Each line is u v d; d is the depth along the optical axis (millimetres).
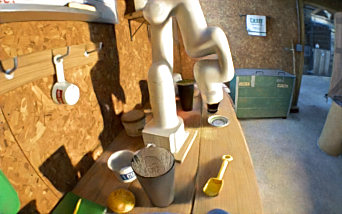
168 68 427
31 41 232
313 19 3195
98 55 478
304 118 1707
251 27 1817
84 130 436
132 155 414
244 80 1788
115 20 561
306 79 3670
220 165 400
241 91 1861
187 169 407
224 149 464
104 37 526
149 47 1024
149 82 423
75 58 372
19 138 211
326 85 2915
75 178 367
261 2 1656
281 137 1477
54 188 282
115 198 289
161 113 451
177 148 464
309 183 775
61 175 317
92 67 475
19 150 206
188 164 427
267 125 1783
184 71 2488
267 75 1657
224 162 391
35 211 199
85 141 436
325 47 4514
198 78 410
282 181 927
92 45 441
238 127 571
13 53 190
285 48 1825
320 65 3763
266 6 1658
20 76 207
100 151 509
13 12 132
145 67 959
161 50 498
